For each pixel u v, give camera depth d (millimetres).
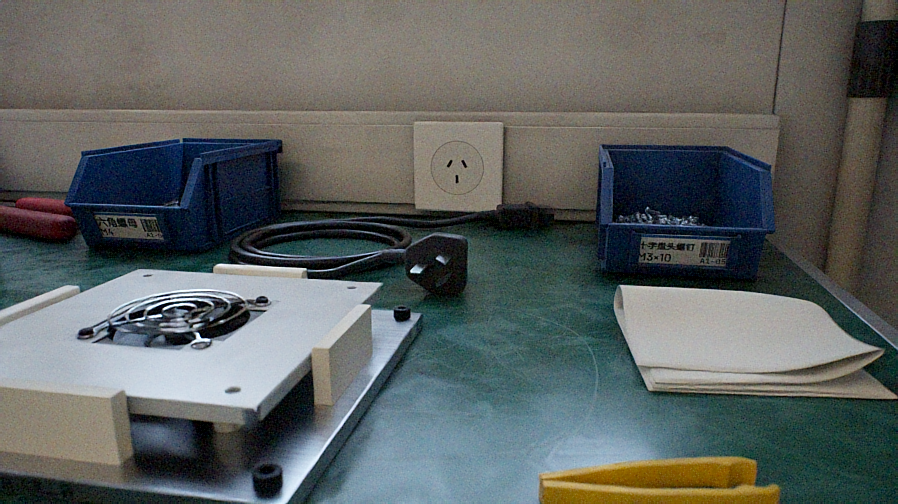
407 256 403
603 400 268
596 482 204
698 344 311
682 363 290
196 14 676
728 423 250
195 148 638
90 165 519
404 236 505
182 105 704
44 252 510
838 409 261
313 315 284
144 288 323
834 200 587
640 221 514
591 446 234
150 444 221
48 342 255
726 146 551
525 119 604
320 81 668
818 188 600
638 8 593
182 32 684
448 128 608
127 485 198
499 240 547
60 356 241
